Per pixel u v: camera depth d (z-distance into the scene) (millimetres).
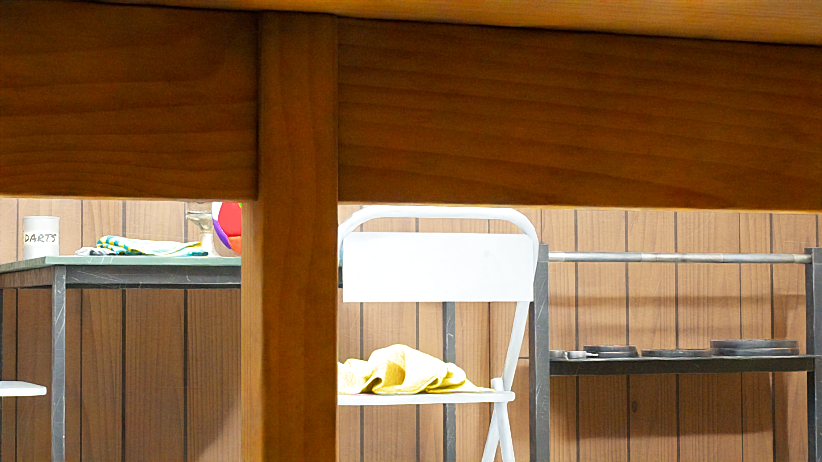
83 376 4139
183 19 798
